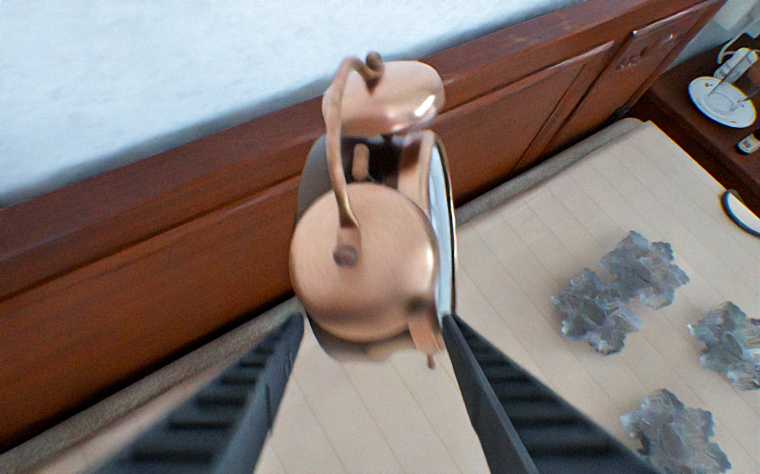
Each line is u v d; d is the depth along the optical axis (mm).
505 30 389
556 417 93
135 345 422
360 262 121
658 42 578
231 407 101
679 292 587
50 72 221
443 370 491
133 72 246
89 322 342
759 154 762
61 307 305
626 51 545
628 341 541
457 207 680
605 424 487
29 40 204
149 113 274
